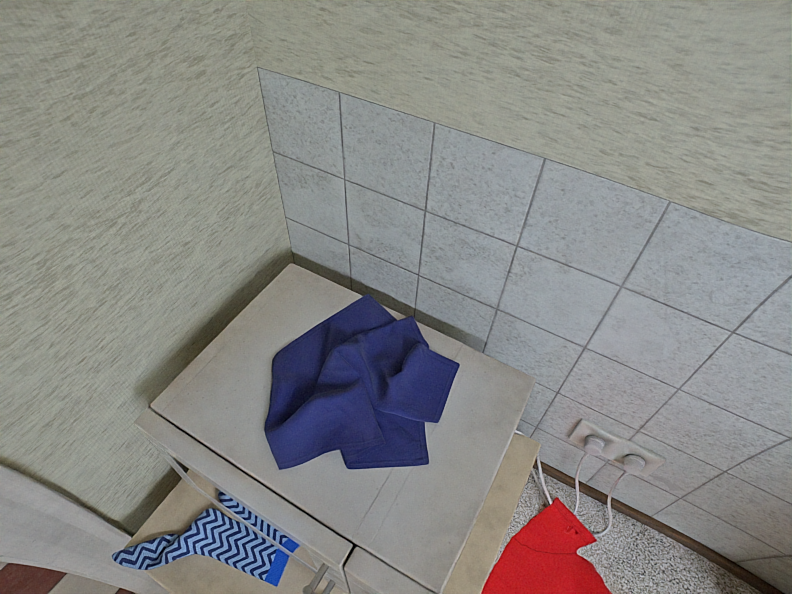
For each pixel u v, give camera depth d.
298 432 0.624
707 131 0.464
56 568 0.769
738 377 0.643
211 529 0.801
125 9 0.507
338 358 0.669
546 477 1.073
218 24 0.620
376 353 0.725
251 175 0.808
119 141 0.565
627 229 0.585
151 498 0.922
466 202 0.686
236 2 0.630
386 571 0.543
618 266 0.628
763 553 0.883
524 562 0.956
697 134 0.471
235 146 0.747
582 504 1.035
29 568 1.720
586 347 0.759
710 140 0.468
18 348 0.554
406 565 0.546
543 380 0.873
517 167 0.606
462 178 0.661
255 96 0.740
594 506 1.032
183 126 0.642
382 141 0.690
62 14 0.462
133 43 0.529
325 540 0.563
